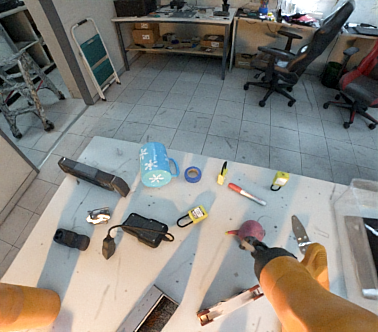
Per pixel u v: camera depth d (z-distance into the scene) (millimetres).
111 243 530
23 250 563
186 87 2461
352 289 473
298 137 1919
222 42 2446
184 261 549
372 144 1853
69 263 544
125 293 499
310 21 1915
